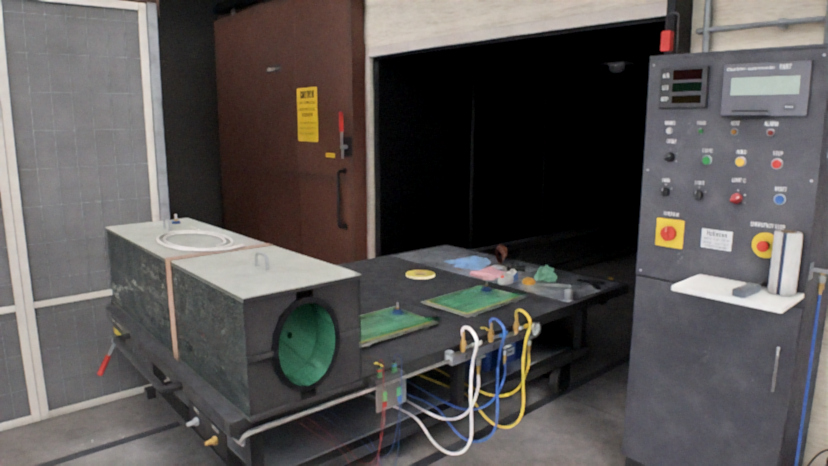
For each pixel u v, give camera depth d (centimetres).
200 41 588.7
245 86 535.1
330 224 452.5
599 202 640.4
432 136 461.4
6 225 276.3
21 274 283.5
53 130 285.2
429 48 368.2
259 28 502.2
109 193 307.4
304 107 460.3
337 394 200.9
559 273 353.2
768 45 221.7
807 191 185.7
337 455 228.3
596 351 396.5
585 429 293.4
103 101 299.0
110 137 303.8
